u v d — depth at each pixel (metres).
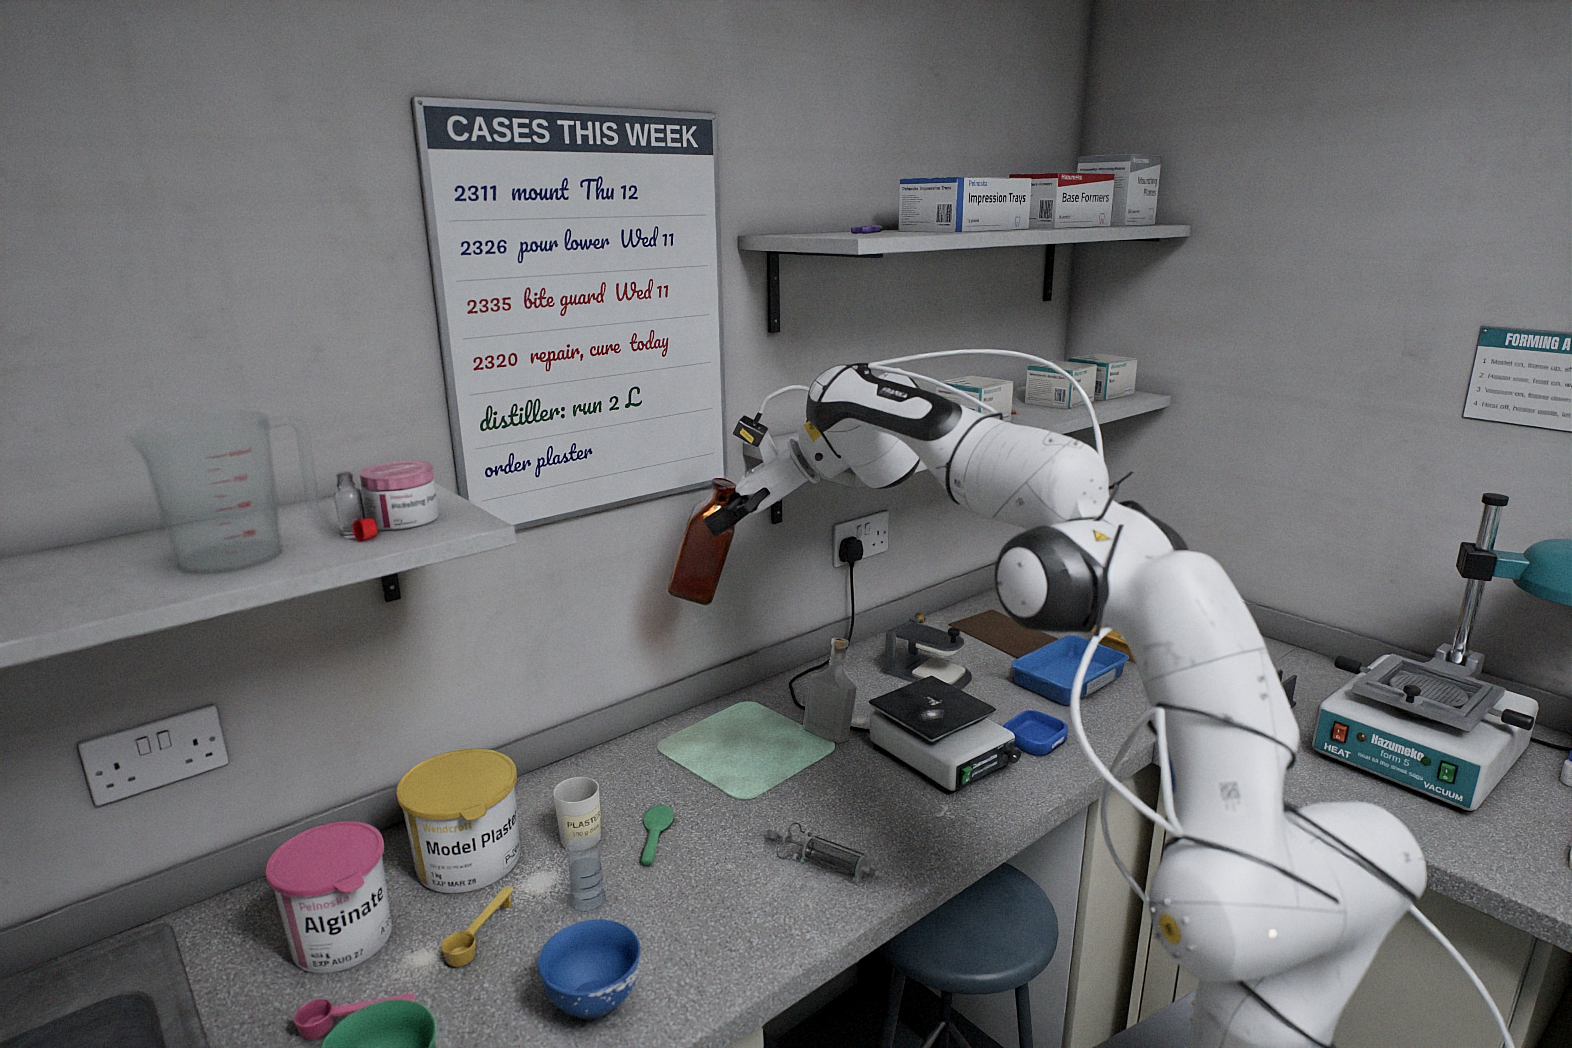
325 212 1.138
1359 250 1.662
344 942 1.100
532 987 1.084
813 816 1.384
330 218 1.143
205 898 1.226
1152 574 0.859
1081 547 0.900
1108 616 0.896
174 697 1.157
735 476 1.640
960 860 1.286
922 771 1.460
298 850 1.129
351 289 1.177
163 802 1.177
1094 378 1.901
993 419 1.072
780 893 1.229
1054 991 1.741
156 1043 1.084
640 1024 1.033
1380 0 1.558
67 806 1.110
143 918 1.183
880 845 1.319
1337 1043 1.461
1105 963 1.750
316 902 1.071
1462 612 1.502
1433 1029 1.343
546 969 1.047
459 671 1.394
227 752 1.212
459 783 1.253
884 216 1.717
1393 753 1.409
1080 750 1.540
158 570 0.969
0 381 0.980
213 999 1.070
